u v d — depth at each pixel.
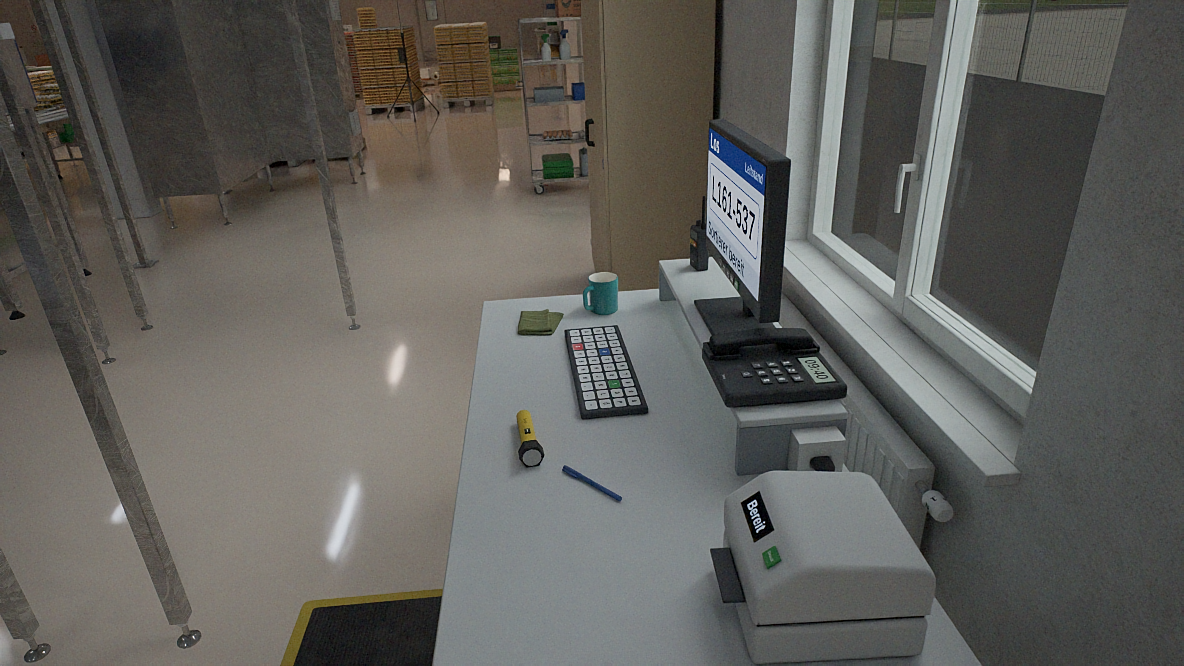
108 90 6.567
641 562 1.102
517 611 1.025
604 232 3.932
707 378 1.614
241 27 7.228
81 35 6.364
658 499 1.237
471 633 0.993
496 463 1.355
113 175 5.378
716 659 0.936
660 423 1.454
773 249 1.312
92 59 6.451
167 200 6.558
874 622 0.895
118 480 1.971
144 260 5.665
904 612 0.882
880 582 0.860
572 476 1.307
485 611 1.028
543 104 6.772
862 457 1.957
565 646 0.966
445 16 24.831
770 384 1.285
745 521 0.978
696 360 1.694
